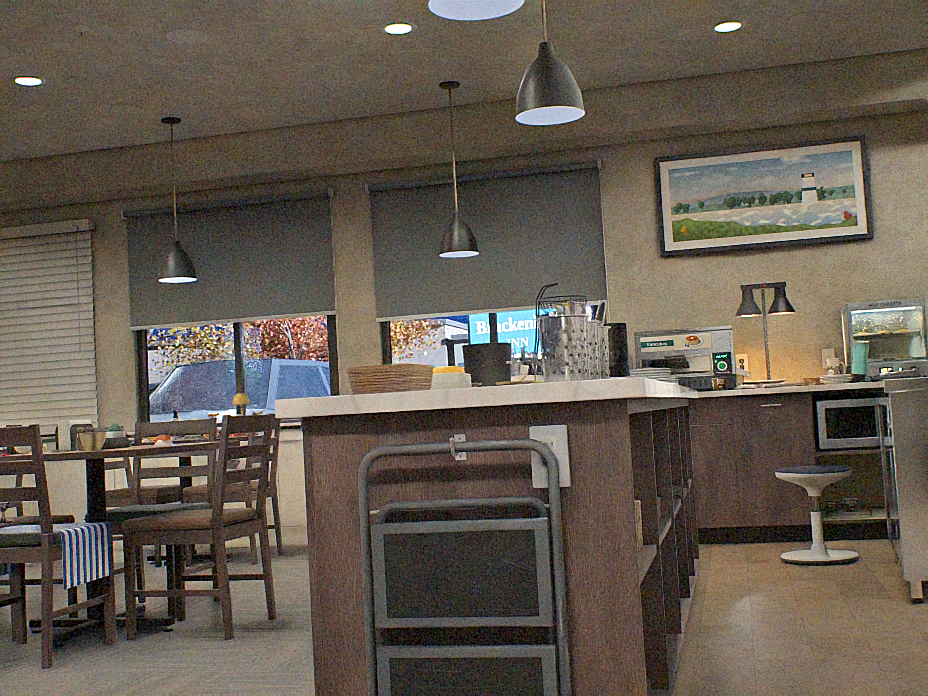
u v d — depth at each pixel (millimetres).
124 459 7236
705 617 4229
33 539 4051
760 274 6906
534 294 7217
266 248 7678
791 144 6861
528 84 3685
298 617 4733
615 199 7141
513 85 6745
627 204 7122
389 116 7213
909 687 3073
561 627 2091
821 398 6775
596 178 7165
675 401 3891
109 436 4865
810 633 3840
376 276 7479
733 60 6496
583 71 6544
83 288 7970
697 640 3831
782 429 6235
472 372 3604
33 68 5940
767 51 6363
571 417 2168
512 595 2113
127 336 7915
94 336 7927
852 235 6751
